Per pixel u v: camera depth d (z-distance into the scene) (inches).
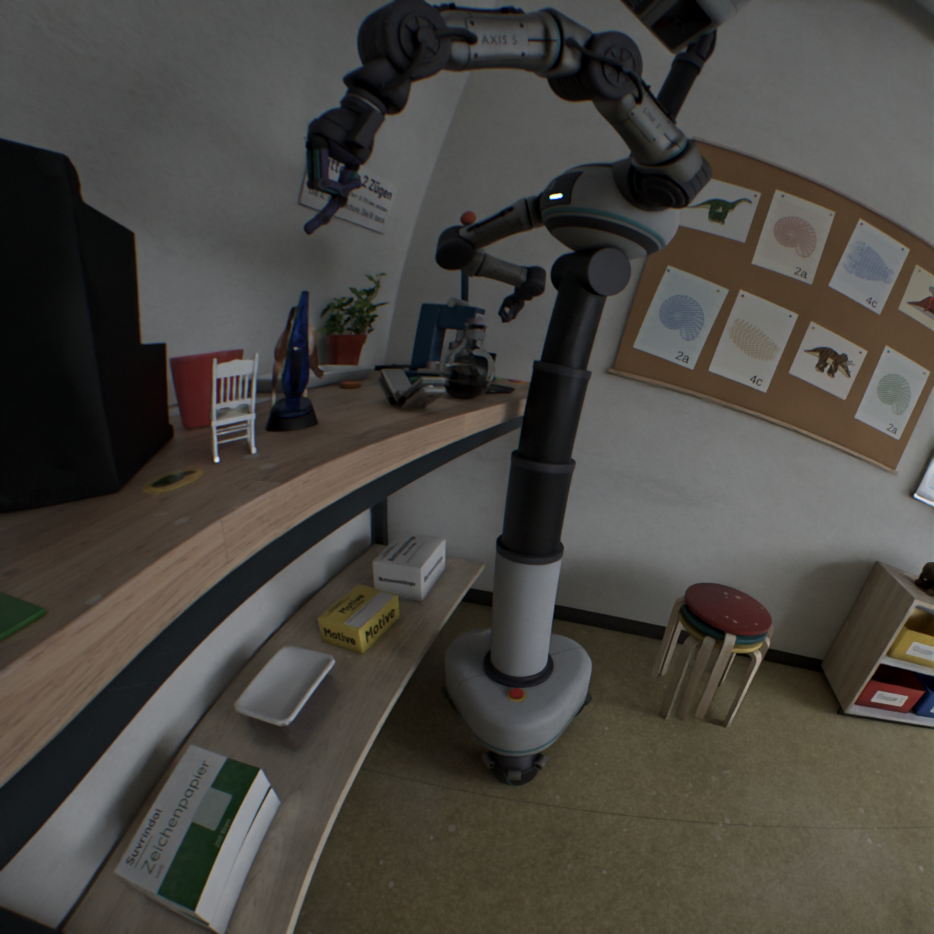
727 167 31.39
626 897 36.72
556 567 35.58
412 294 35.37
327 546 41.73
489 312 39.74
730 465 57.24
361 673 35.02
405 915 27.39
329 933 22.77
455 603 49.03
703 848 43.91
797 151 30.12
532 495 30.12
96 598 2.77
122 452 4.51
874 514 64.03
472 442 25.88
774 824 49.50
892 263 40.23
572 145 27.05
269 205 10.52
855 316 45.13
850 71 20.75
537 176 29.17
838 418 53.95
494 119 21.92
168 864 11.34
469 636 42.88
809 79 22.13
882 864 48.88
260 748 24.14
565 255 21.90
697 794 49.69
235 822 16.48
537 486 29.79
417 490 51.95
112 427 3.78
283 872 18.76
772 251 39.28
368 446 12.13
